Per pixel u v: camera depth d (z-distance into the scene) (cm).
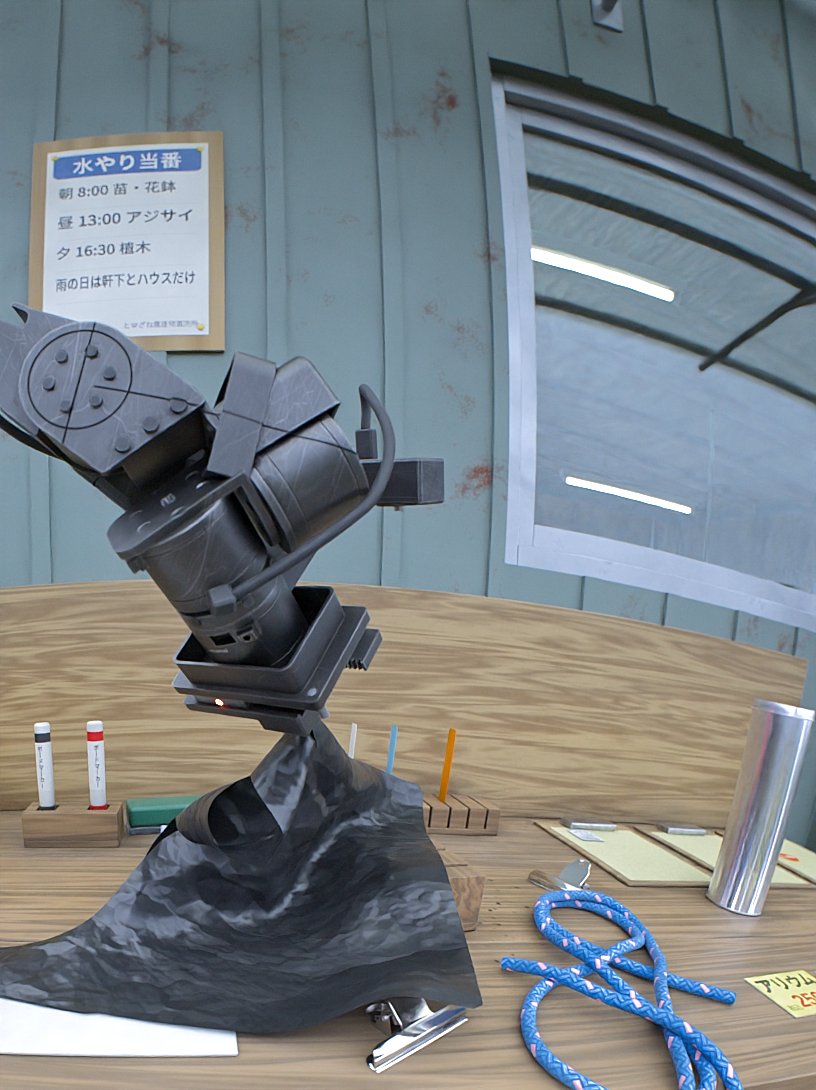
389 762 73.1
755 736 46.2
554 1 31.0
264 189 49.9
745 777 48.1
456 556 69.2
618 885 57.9
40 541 69.3
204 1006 38.2
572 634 70.4
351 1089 31.6
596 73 35.9
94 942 43.1
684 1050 30.0
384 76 40.3
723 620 69.2
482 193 47.7
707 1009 36.1
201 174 48.6
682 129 38.7
